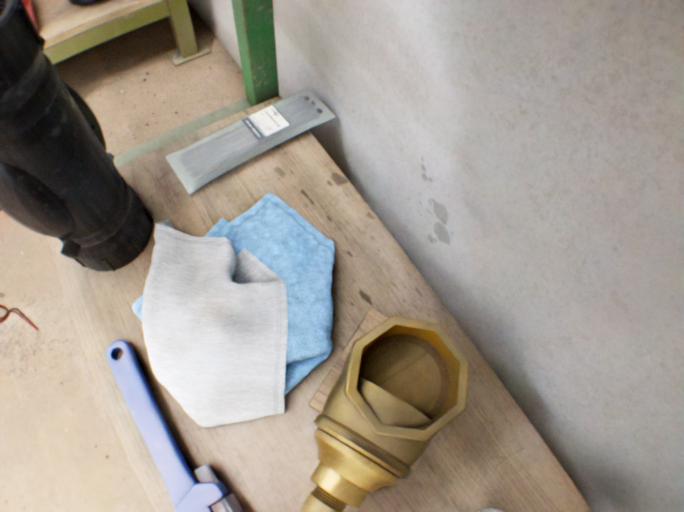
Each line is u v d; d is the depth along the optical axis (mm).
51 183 301
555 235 323
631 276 270
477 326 519
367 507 364
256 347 388
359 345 335
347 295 456
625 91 210
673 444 291
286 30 567
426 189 468
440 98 365
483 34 281
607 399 351
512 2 244
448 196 436
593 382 360
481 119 333
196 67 851
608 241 276
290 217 485
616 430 356
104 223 384
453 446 393
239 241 462
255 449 381
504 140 322
